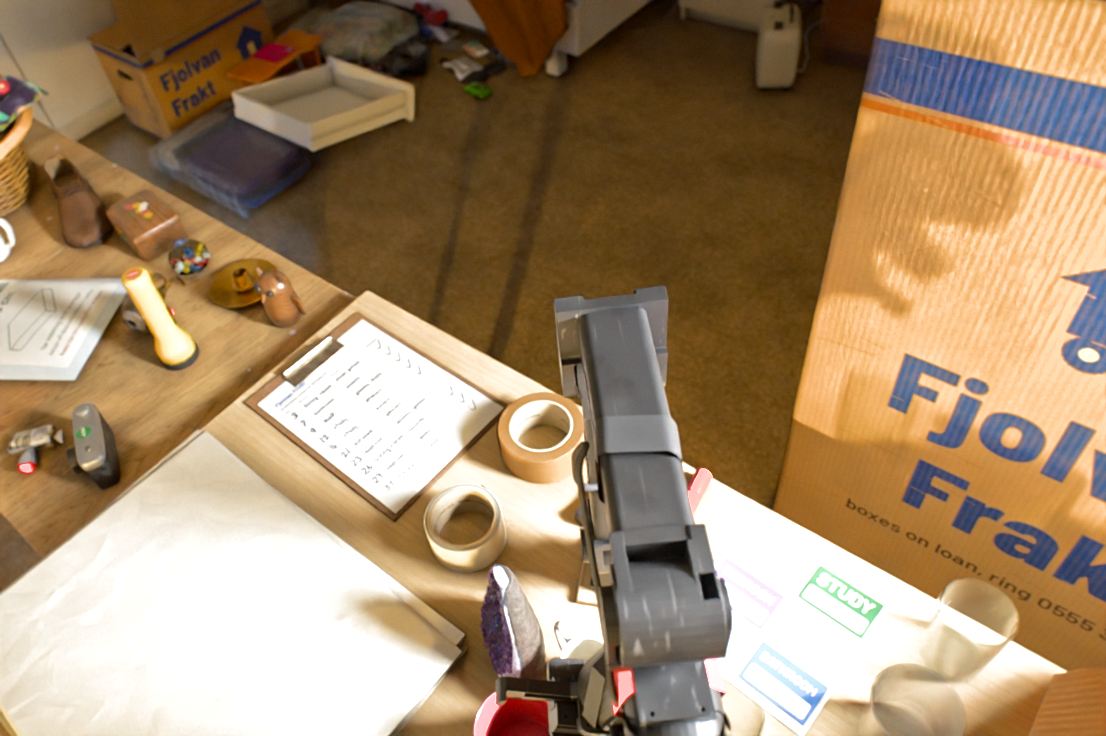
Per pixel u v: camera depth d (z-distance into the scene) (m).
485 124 3.049
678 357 2.186
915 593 0.924
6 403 1.364
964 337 0.870
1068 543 0.952
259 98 3.087
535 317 2.351
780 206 2.538
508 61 3.287
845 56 2.983
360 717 0.881
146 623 0.987
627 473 0.545
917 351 0.921
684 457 1.975
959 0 0.674
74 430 1.216
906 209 0.822
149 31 2.923
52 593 1.031
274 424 1.203
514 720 0.874
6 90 1.661
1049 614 1.041
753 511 1.017
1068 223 0.728
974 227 0.787
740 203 2.571
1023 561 1.014
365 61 3.337
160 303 1.291
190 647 0.959
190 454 1.153
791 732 0.844
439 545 0.983
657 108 2.978
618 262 2.461
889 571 1.198
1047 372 0.832
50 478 1.245
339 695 0.900
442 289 2.479
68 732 0.910
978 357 0.874
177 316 1.456
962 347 0.879
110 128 3.378
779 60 2.850
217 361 1.368
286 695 0.907
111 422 1.306
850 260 0.904
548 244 2.555
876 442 1.053
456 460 1.121
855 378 1.007
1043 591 1.024
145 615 0.994
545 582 0.989
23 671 0.966
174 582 1.020
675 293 2.345
